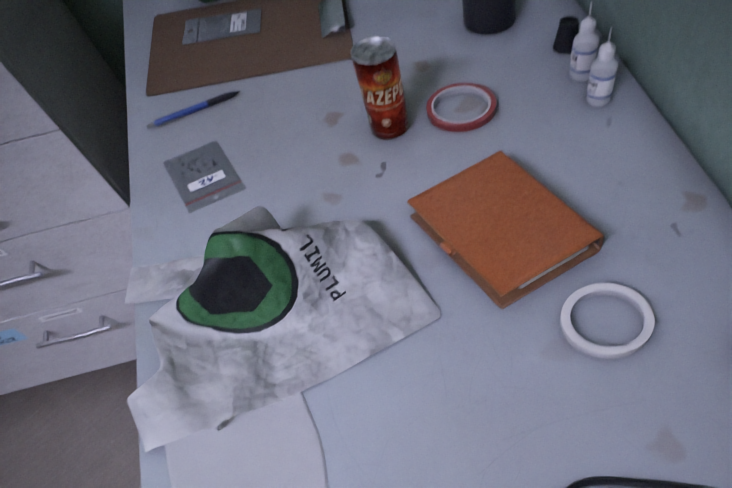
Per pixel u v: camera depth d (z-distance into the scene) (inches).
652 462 21.23
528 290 25.19
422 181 29.13
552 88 31.48
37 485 57.40
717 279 24.68
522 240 25.15
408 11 36.22
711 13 23.89
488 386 23.35
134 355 58.88
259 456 22.85
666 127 29.23
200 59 35.77
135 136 33.06
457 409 23.01
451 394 23.35
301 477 22.27
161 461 23.21
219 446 23.25
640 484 20.63
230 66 35.12
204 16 38.01
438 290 25.85
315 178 29.99
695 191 27.08
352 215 28.51
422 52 34.11
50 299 48.68
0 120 34.29
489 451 22.05
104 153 40.88
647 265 25.37
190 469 22.90
